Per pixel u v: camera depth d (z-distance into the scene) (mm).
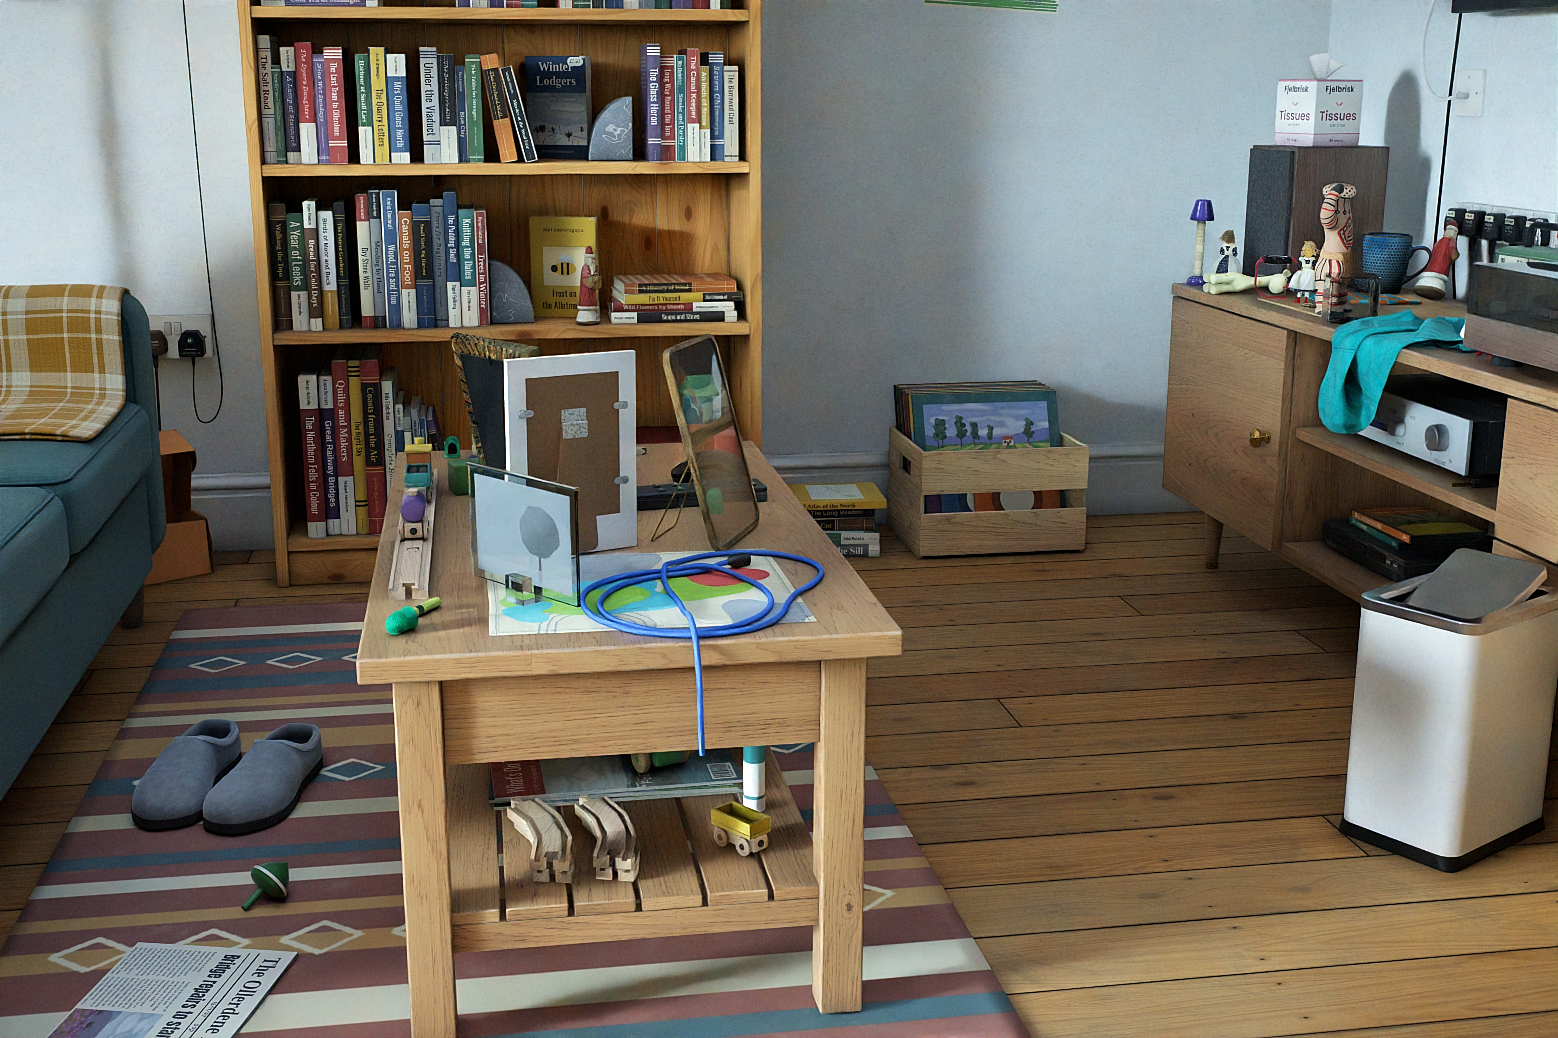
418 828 1691
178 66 3419
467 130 3283
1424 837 2176
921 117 3687
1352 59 3700
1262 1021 1816
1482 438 2610
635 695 1706
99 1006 1820
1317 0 3772
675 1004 1840
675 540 2031
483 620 1728
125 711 2708
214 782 2386
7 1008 1831
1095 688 2815
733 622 1720
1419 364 2578
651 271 3635
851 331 3771
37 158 3415
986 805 2359
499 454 2097
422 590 1799
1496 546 2401
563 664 1645
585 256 3377
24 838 2253
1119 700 2761
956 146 3714
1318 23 3784
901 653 1700
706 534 2058
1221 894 2100
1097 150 3768
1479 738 2136
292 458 3518
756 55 3285
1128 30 3718
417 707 1662
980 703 2747
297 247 3267
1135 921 2032
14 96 3382
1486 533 3154
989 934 2001
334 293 3304
